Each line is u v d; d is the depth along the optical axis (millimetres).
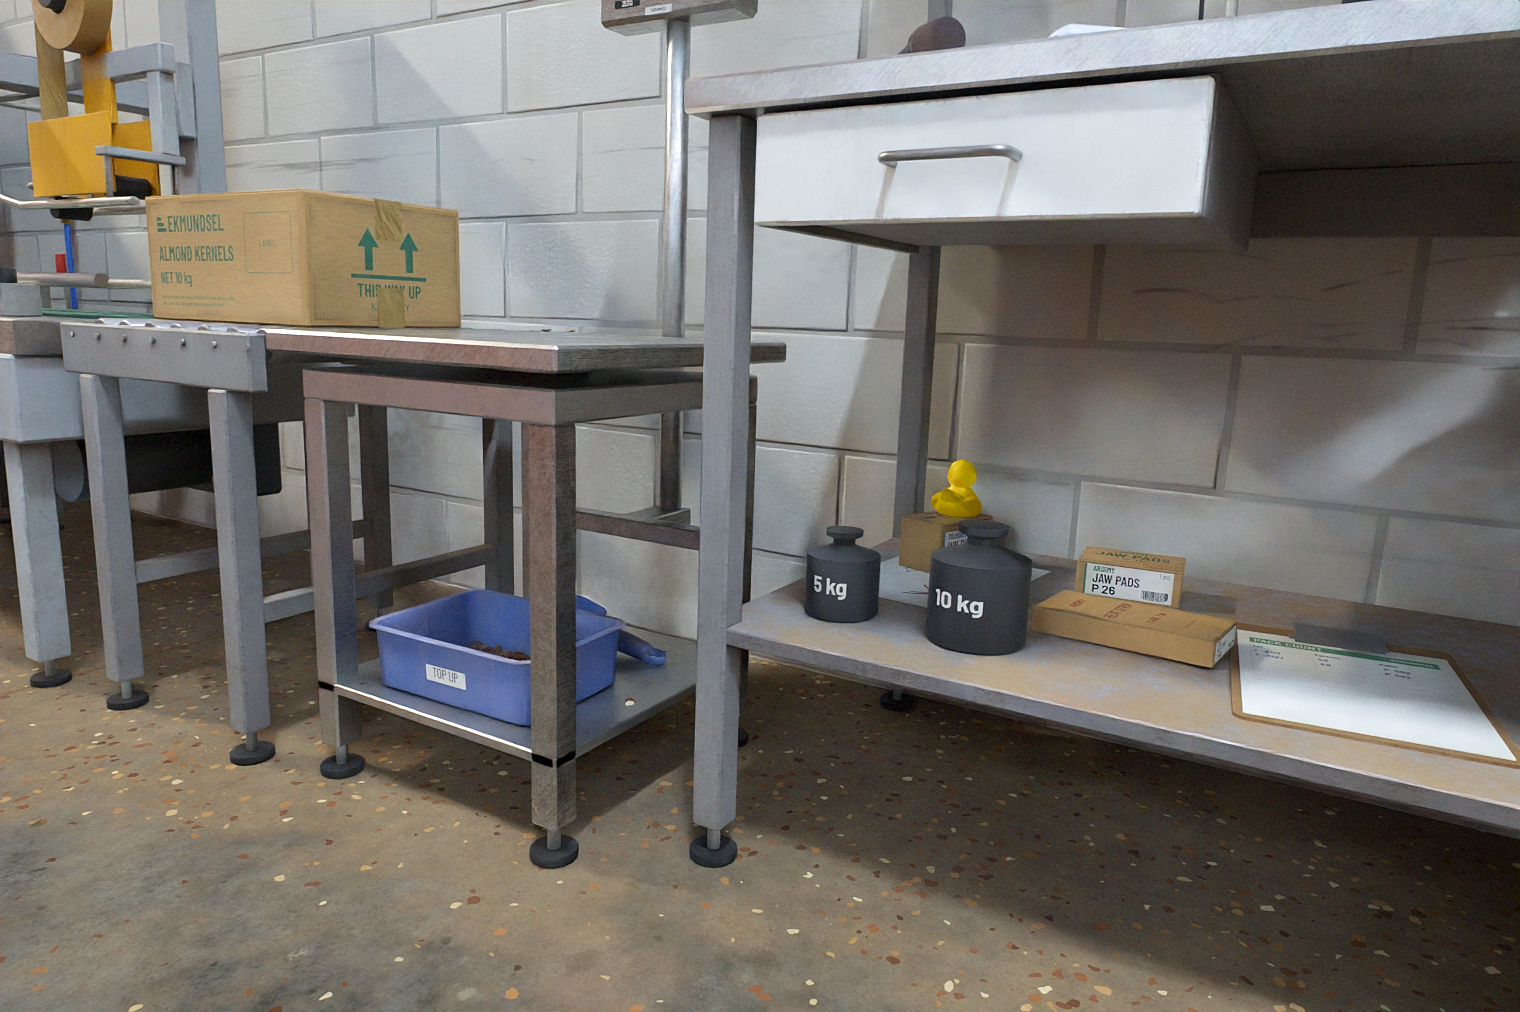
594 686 1329
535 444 1090
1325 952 1057
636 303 1942
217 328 1391
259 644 1393
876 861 1205
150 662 1781
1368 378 1327
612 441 2022
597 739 1209
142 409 1686
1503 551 1276
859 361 1710
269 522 2684
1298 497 1389
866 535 1750
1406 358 1303
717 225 1057
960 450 1638
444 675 1271
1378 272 1305
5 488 2797
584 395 1110
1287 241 1354
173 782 1344
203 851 1179
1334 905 1144
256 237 1419
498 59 2038
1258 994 986
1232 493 1435
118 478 1524
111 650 1561
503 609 1473
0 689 1639
